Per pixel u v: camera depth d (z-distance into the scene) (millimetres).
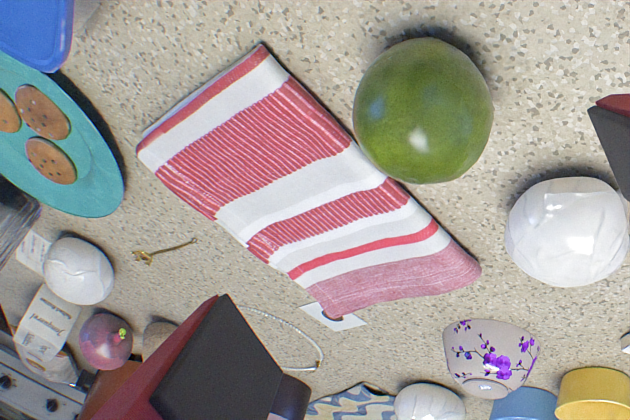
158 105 322
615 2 274
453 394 618
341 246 412
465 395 641
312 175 353
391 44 293
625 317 492
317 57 298
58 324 531
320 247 416
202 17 275
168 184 345
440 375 601
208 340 71
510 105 323
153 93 315
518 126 334
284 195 369
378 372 607
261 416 75
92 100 317
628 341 502
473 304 483
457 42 292
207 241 434
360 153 339
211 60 297
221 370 71
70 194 377
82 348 517
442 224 403
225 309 81
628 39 290
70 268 414
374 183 351
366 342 552
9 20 211
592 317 493
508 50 296
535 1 274
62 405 1374
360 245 410
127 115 328
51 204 385
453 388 627
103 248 457
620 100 90
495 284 458
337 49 294
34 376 1340
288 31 285
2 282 550
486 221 399
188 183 353
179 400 58
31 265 498
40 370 657
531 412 585
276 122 313
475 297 475
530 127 335
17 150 349
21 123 327
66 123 321
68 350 689
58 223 431
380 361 584
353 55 297
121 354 547
